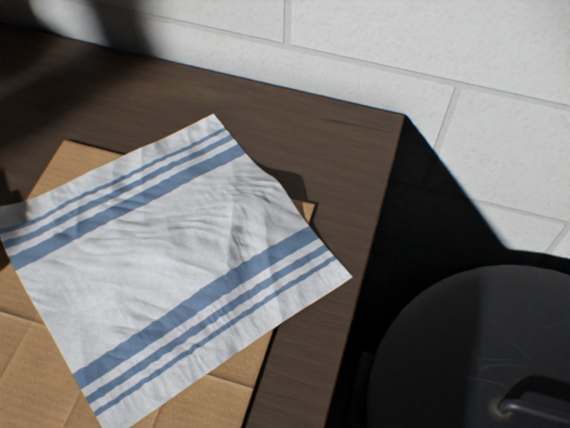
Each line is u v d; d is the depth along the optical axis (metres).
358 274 0.630
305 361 0.582
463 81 0.682
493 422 0.741
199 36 0.740
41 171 0.691
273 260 0.628
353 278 0.628
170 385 0.562
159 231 0.631
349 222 0.663
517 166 0.768
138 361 0.573
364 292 1.167
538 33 0.606
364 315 1.250
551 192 0.790
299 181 0.689
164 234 0.625
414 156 0.808
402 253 1.014
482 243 0.926
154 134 0.721
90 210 0.658
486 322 0.808
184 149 0.708
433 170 0.820
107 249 0.627
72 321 0.592
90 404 0.552
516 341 0.795
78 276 0.616
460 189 0.837
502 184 0.804
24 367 0.570
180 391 0.559
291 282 0.618
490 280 0.839
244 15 0.693
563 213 0.817
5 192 0.675
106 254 0.623
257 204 0.641
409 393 0.758
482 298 0.826
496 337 0.797
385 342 0.789
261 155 0.708
